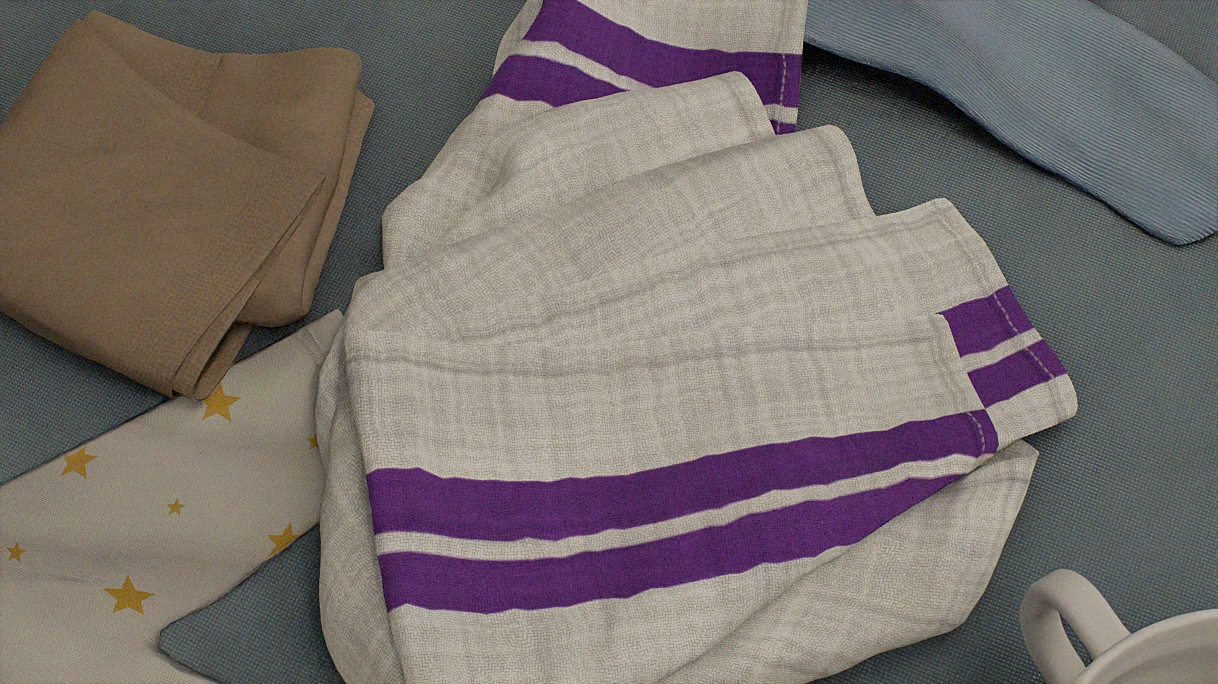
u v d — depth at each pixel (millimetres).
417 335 479
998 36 571
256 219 518
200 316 500
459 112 563
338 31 582
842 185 531
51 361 517
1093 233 536
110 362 501
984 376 504
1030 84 561
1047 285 526
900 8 564
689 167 517
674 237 506
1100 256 531
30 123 529
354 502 457
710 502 468
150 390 511
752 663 450
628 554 462
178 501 490
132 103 540
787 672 453
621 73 557
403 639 430
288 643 470
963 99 548
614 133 529
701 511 467
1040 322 519
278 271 510
